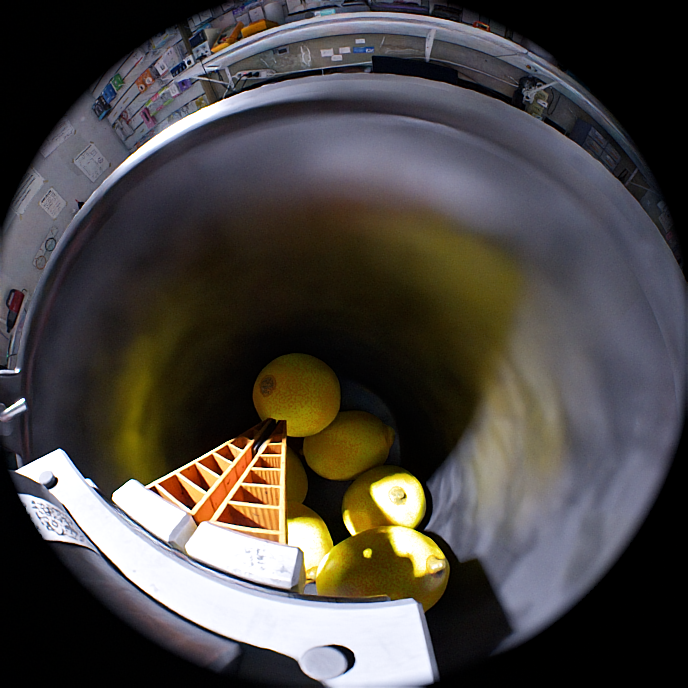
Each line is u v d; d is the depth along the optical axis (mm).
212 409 163
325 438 167
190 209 55
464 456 111
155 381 102
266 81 389
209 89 342
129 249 52
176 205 51
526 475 56
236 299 108
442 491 125
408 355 130
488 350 73
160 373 105
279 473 64
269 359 184
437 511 116
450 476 122
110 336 65
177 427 125
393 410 230
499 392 76
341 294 107
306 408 129
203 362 133
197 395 142
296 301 119
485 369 80
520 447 64
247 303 114
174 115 392
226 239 73
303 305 122
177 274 77
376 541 74
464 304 70
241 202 59
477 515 78
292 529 98
